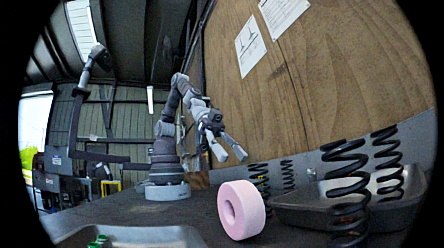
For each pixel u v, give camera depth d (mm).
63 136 3971
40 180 1180
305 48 408
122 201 385
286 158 444
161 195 439
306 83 419
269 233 153
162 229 137
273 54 549
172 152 537
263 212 140
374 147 211
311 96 405
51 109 3749
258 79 644
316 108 391
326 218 115
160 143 525
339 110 324
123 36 3689
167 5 3051
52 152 1776
